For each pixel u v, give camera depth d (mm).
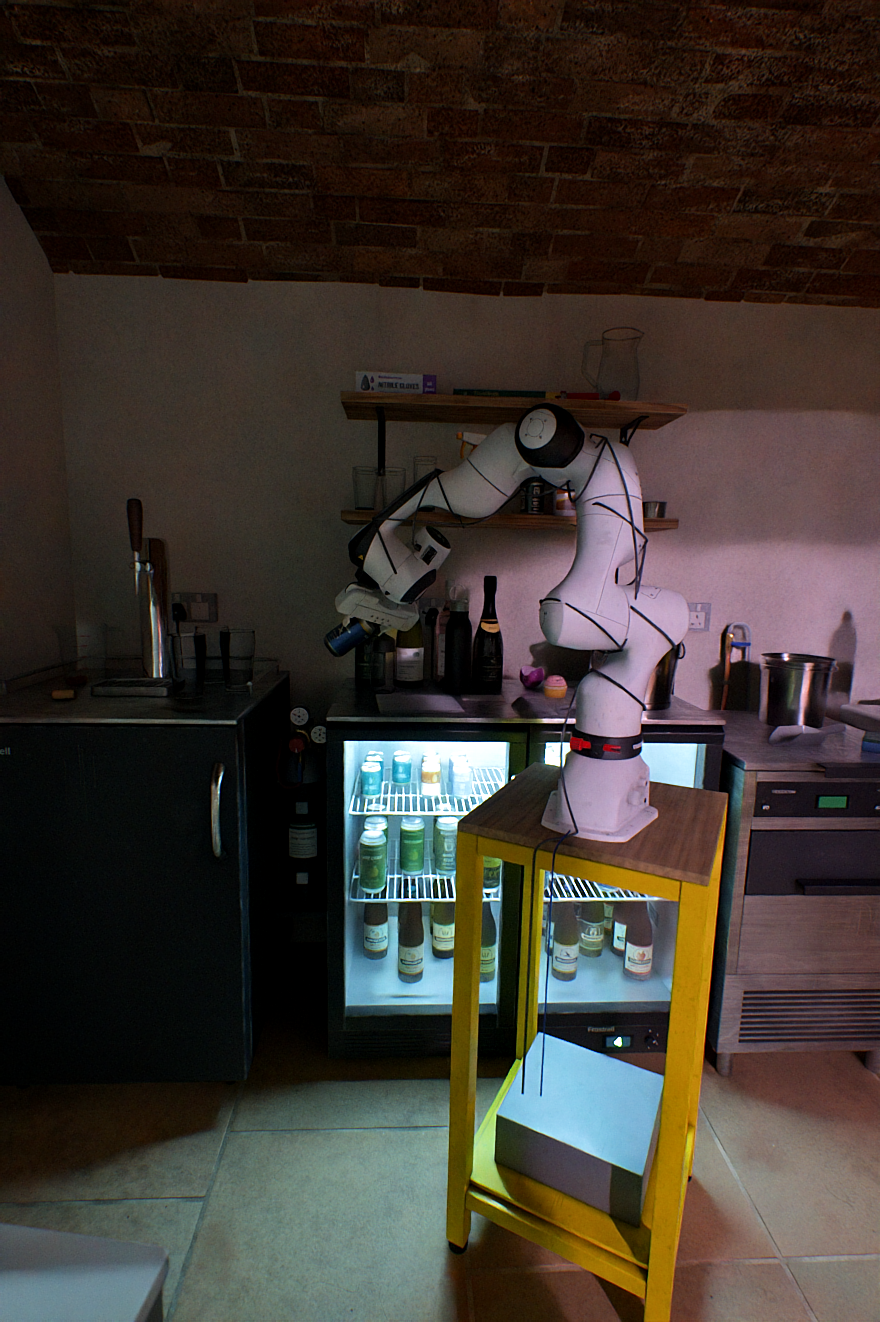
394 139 1499
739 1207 1288
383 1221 1245
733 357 1933
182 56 1335
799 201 1641
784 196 1629
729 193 1620
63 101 1417
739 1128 1471
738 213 1676
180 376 1862
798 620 2069
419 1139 1424
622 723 1073
